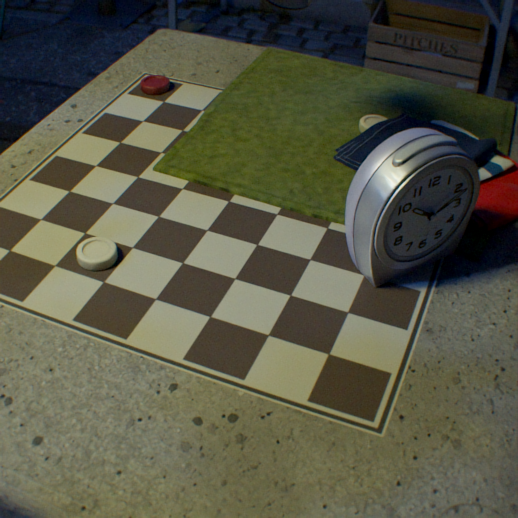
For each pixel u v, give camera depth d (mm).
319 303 625
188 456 505
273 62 963
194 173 759
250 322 606
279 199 729
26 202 720
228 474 495
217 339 590
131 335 590
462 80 2480
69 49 2711
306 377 563
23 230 687
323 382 559
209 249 674
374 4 2898
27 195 729
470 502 480
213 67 956
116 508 470
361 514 473
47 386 546
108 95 891
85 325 596
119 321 601
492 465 503
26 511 477
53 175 757
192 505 475
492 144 770
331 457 508
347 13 2945
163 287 634
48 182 747
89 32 2833
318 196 735
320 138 819
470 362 578
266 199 728
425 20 2857
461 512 474
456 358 581
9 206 715
